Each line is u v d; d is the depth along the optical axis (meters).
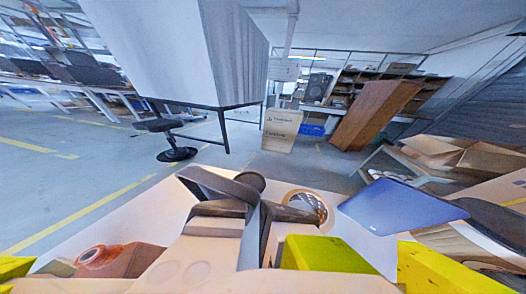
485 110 1.320
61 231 0.649
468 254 0.141
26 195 0.810
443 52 1.988
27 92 3.423
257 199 0.085
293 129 1.416
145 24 0.765
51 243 0.601
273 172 1.287
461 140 0.777
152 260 0.111
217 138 1.960
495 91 1.299
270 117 1.365
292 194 0.235
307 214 0.060
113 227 0.190
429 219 0.150
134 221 0.200
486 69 1.441
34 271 0.142
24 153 1.191
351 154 1.883
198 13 0.655
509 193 0.441
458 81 1.672
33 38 3.483
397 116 1.859
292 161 1.528
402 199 0.162
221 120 1.172
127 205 0.224
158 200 0.239
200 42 0.745
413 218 0.162
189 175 0.085
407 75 1.818
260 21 1.887
